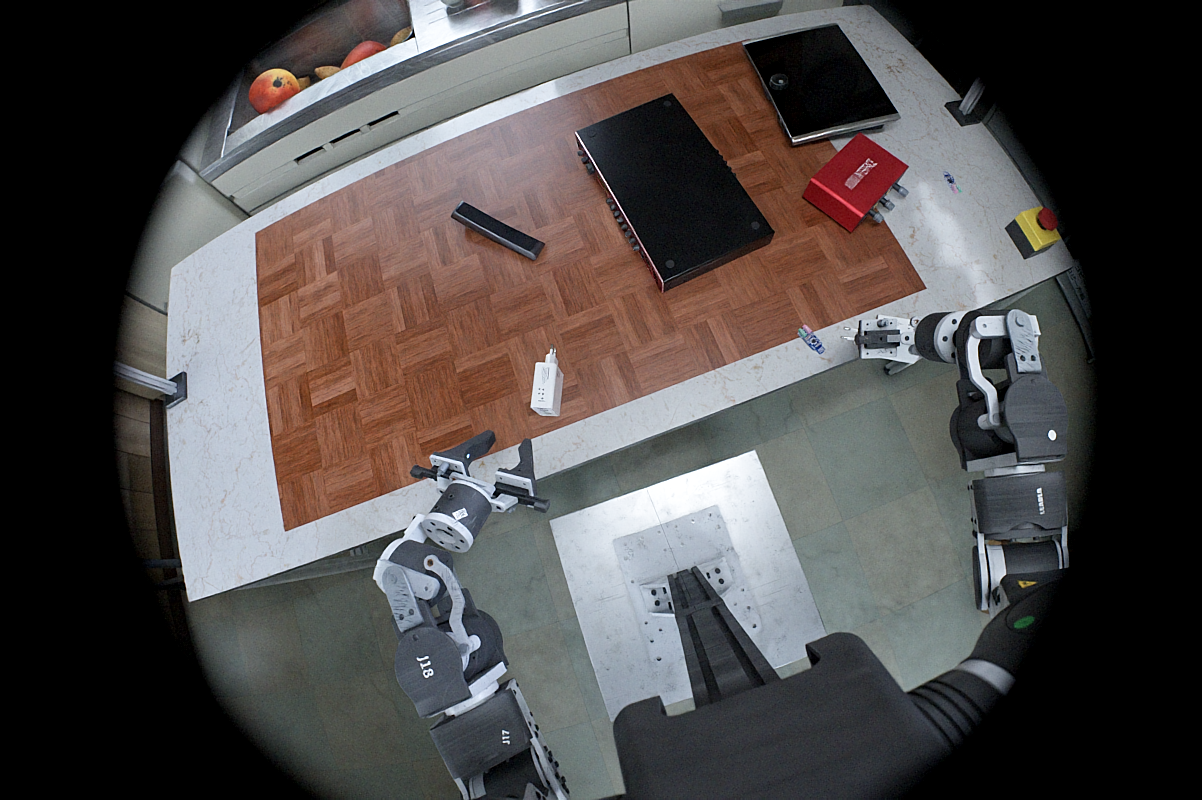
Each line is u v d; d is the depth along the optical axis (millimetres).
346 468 674
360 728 1238
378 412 690
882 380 1329
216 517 682
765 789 129
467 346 701
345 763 1212
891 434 1288
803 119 706
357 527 651
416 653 344
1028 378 310
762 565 812
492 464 652
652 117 731
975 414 359
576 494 1348
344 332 734
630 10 850
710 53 802
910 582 1181
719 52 801
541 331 693
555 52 898
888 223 678
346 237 784
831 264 669
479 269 733
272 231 815
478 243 746
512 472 478
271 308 767
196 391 749
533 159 778
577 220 735
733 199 674
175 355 778
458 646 356
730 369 648
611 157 717
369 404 695
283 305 765
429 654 342
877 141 718
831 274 665
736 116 756
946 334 411
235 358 754
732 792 133
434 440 669
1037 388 307
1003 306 815
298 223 810
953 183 684
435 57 817
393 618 357
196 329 785
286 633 1334
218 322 780
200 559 667
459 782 323
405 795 1173
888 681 168
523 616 1278
